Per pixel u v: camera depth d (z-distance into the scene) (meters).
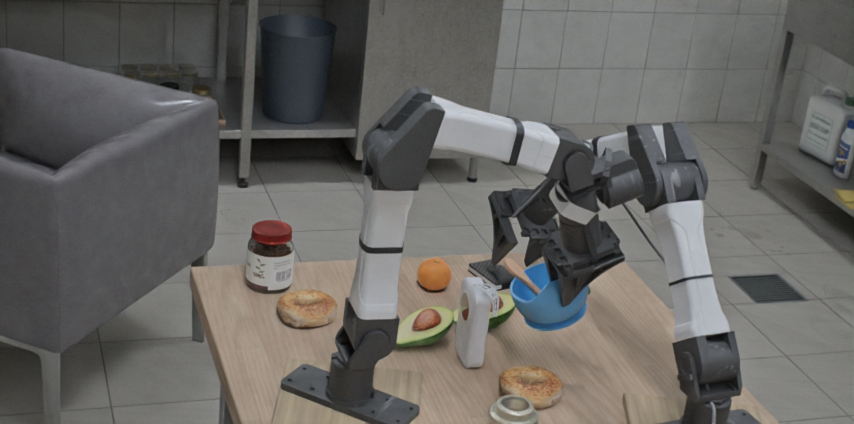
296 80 4.721
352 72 4.849
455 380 2.029
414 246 4.481
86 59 5.028
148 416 3.382
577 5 5.568
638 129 1.943
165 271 3.408
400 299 2.254
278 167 4.992
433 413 1.937
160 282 3.402
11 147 3.687
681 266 1.902
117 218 3.123
